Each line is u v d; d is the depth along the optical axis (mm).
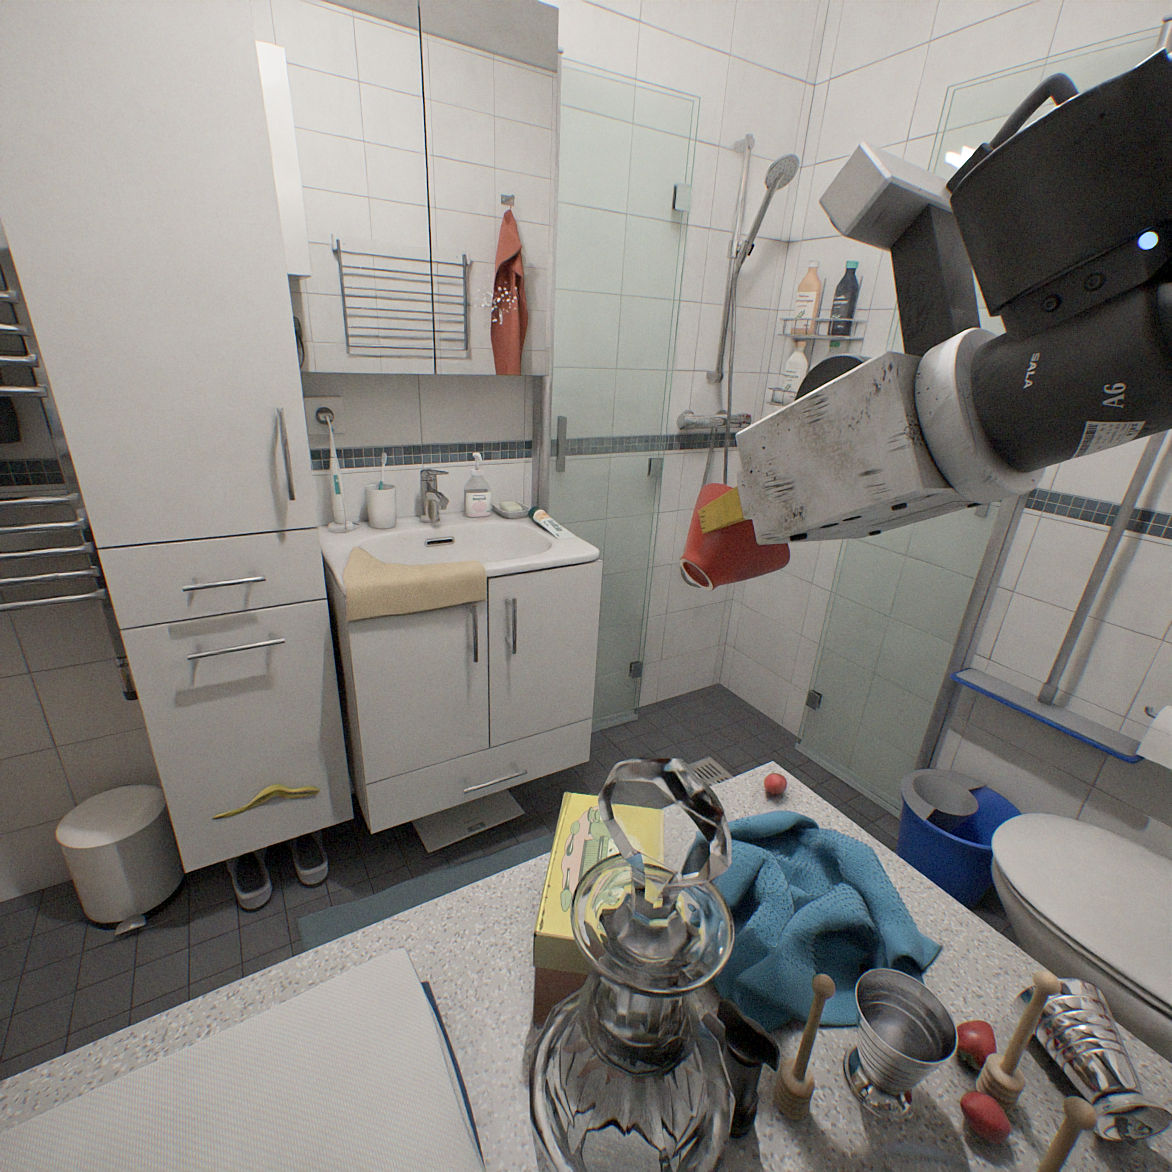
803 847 571
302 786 1426
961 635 1636
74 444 997
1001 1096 387
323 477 1526
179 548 1124
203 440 1082
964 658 1672
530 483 1825
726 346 2008
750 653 2440
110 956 1390
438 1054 362
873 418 254
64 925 1457
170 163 936
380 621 1253
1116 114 191
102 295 950
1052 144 197
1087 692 1476
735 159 1782
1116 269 201
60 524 1228
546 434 1713
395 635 1282
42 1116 328
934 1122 383
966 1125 383
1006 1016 446
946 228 262
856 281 1747
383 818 1436
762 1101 388
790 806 635
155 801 1466
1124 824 1459
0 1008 1284
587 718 1666
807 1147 368
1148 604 1353
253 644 1212
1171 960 994
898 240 269
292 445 1157
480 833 1775
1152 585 1342
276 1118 327
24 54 830
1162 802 1391
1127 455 1343
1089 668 1465
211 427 1081
